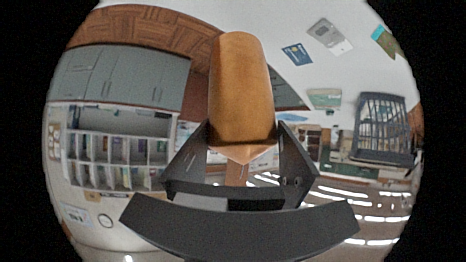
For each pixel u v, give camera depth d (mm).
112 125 1110
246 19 144
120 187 1122
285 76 340
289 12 103
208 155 7970
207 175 7615
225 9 121
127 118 1272
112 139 1093
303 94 442
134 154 1387
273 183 7316
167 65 1208
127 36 641
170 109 1342
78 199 501
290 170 75
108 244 703
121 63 782
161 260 1267
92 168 737
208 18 144
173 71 1281
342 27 74
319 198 4764
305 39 158
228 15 137
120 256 736
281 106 802
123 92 903
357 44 85
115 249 782
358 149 249
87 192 618
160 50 1130
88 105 605
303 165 57
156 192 1400
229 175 3649
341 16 51
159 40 945
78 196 520
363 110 307
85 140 737
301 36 154
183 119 1870
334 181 6785
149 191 1342
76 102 415
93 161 783
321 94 351
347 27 65
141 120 1429
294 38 167
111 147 1056
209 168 7675
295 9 91
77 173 525
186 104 1873
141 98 1075
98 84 628
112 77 750
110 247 706
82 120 690
